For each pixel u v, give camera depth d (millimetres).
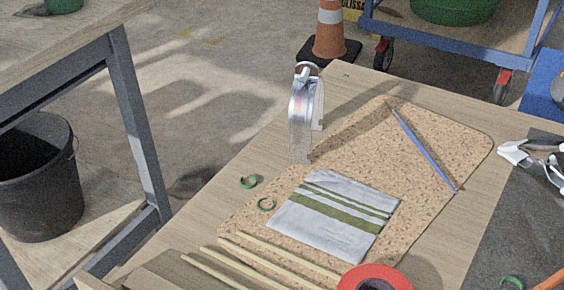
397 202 691
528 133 796
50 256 1393
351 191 706
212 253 636
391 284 574
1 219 1344
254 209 692
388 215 672
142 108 1325
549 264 617
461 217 677
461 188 716
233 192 721
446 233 658
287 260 629
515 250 634
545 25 2145
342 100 874
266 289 603
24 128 1461
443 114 839
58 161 1290
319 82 758
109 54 1185
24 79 954
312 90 699
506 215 676
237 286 600
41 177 1275
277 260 629
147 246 654
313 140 799
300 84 705
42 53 968
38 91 1058
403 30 2138
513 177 727
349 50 2565
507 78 2100
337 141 791
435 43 2097
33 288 1319
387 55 2376
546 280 582
